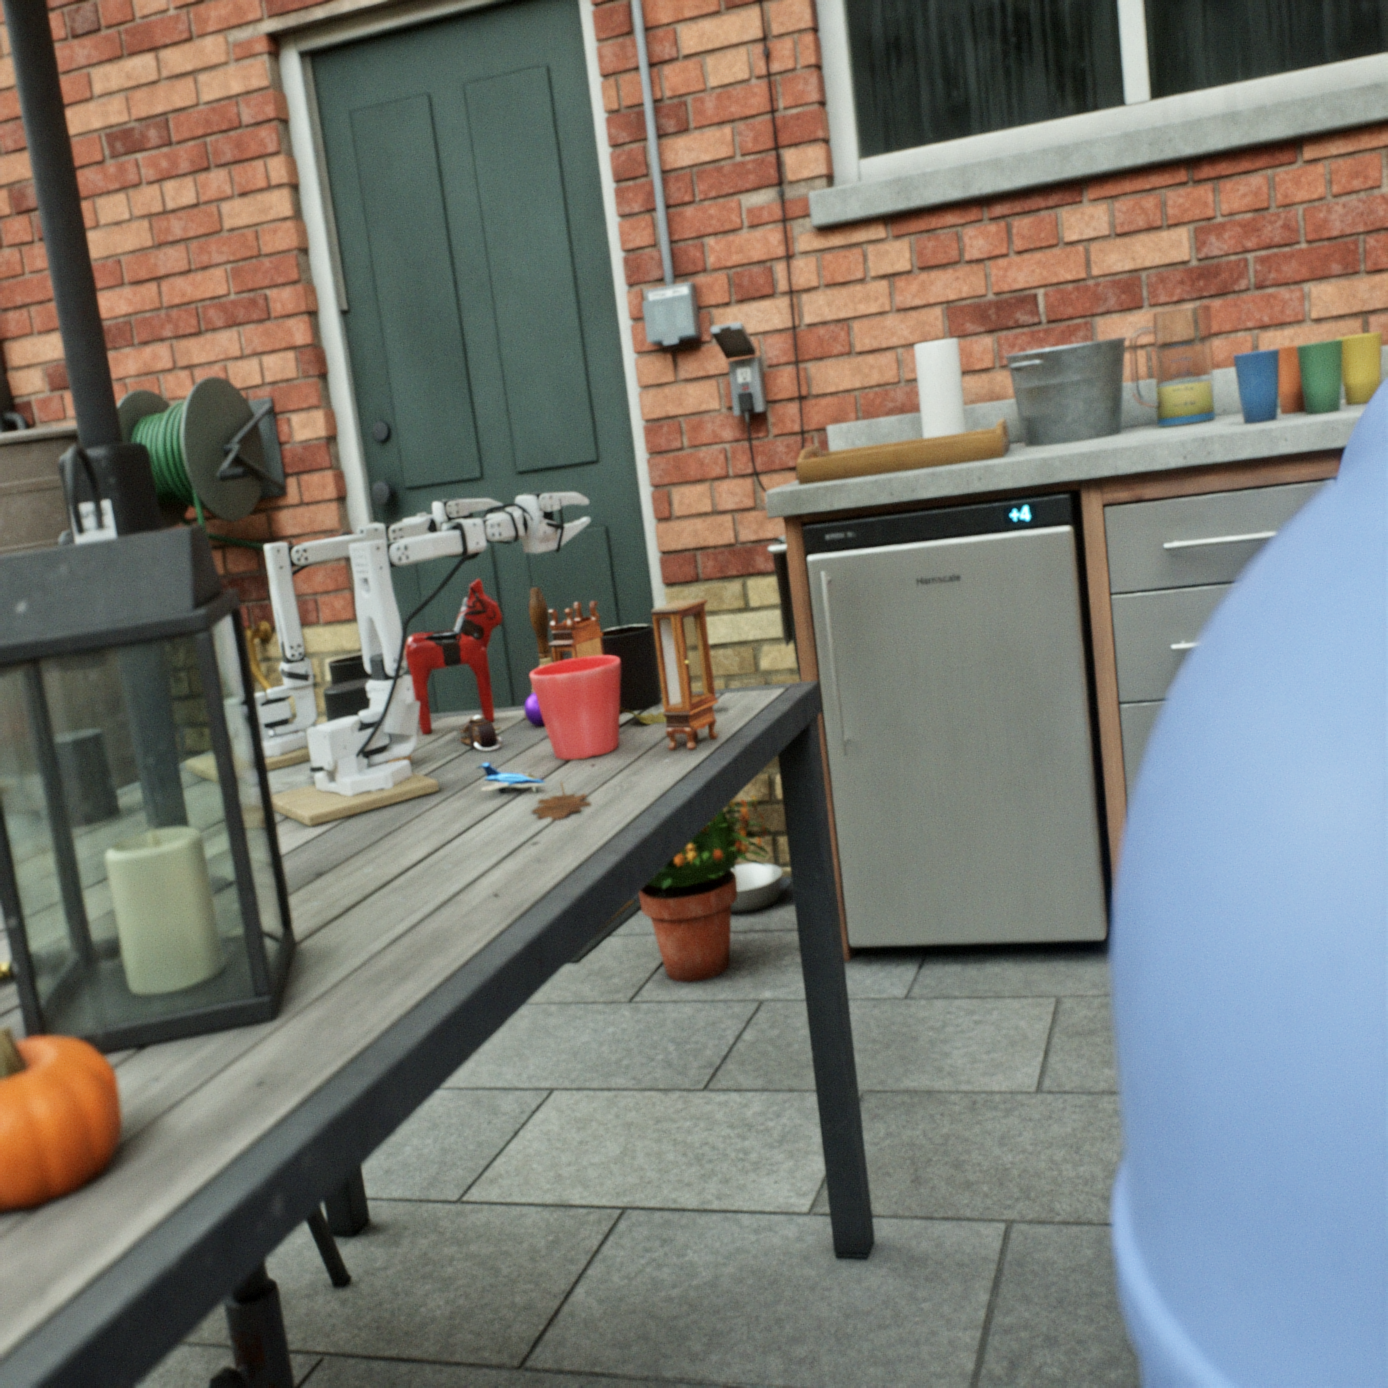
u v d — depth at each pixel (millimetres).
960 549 3003
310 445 4139
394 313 4082
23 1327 735
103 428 1401
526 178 3898
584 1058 2982
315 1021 1083
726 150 3640
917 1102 2594
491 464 4078
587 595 4051
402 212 4023
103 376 1400
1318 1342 500
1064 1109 2494
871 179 3614
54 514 3844
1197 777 562
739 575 3827
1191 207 3342
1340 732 500
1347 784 490
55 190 1368
